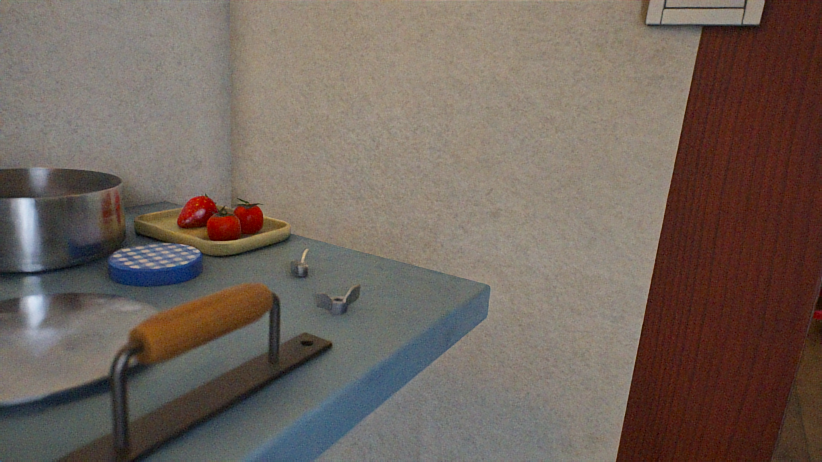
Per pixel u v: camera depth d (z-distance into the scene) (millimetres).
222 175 739
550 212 540
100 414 262
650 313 509
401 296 431
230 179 752
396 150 614
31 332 306
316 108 659
